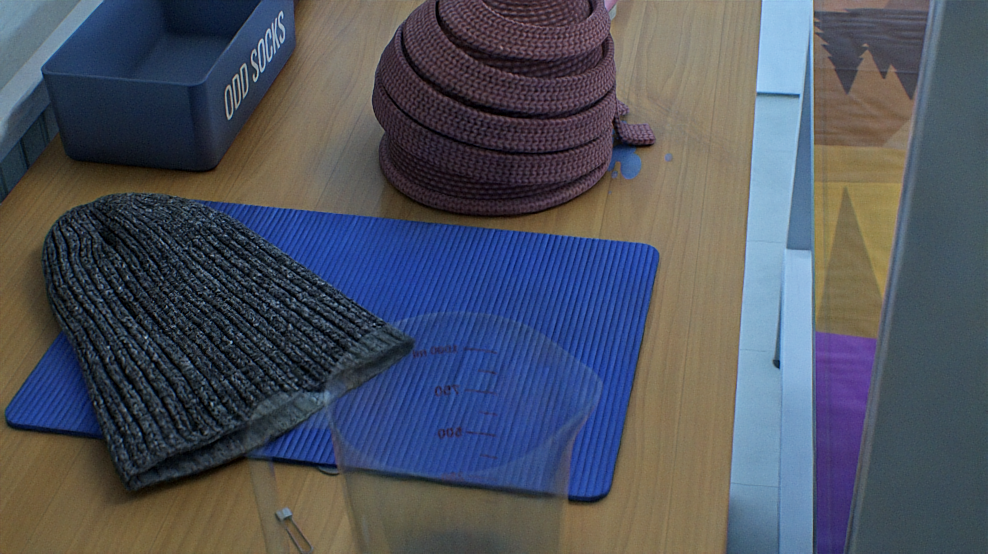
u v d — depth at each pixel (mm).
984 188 653
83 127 1133
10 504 858
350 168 1141
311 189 1118
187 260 1009
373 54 1289
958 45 615
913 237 673
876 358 751
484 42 1031
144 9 1274
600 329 966
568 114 1060
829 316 1247
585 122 1064
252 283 987
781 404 1936
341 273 1024
